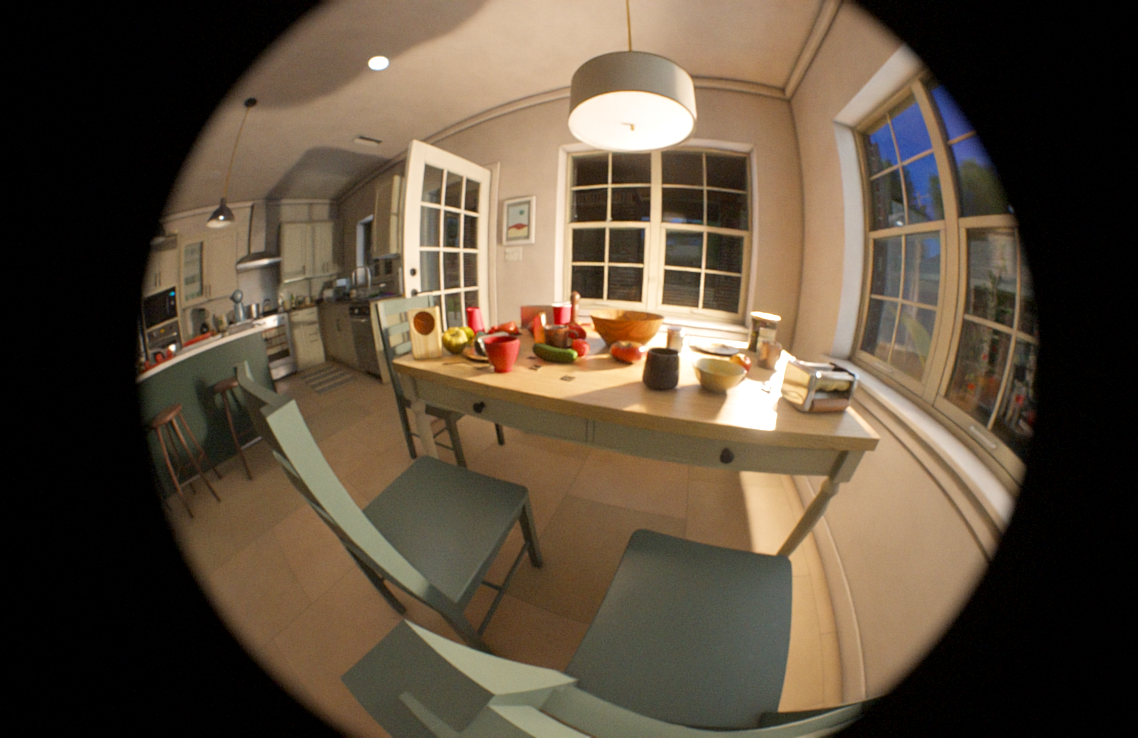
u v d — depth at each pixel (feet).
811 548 2.433
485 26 2.069
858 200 2.461
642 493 4.097
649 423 1.812
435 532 1.665
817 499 1.657
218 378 2.142
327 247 8.785
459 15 1.563
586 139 2.781
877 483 1.732
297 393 6.092
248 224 4.311
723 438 1.665
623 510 3.743
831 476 1.532
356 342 7.675
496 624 1.864
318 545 1.966
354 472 3.673
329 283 10.085
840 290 3.150
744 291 5.719
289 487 2.641
